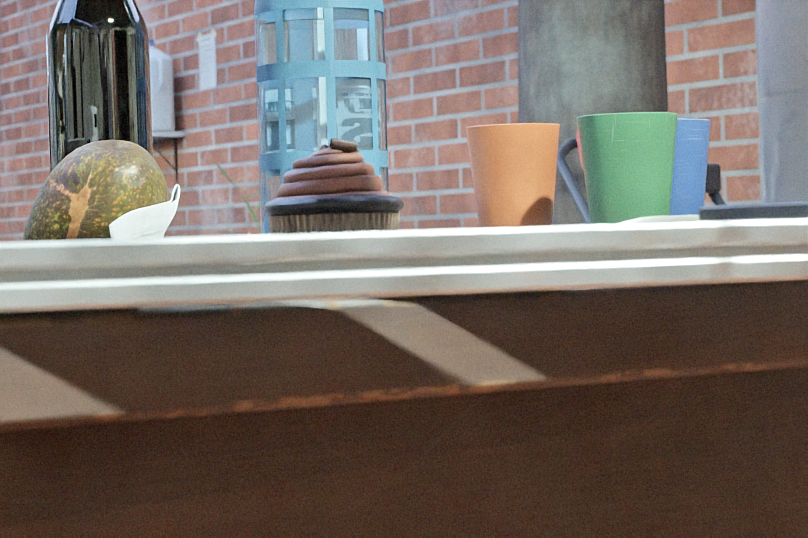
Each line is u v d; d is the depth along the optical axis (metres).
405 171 6.003
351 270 0.590
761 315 0.705
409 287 0.592
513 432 0.732
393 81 6.047
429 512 0.713
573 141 3.843
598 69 4.100
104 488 0.649
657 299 0.680
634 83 4.122
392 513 0.705
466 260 0.602
